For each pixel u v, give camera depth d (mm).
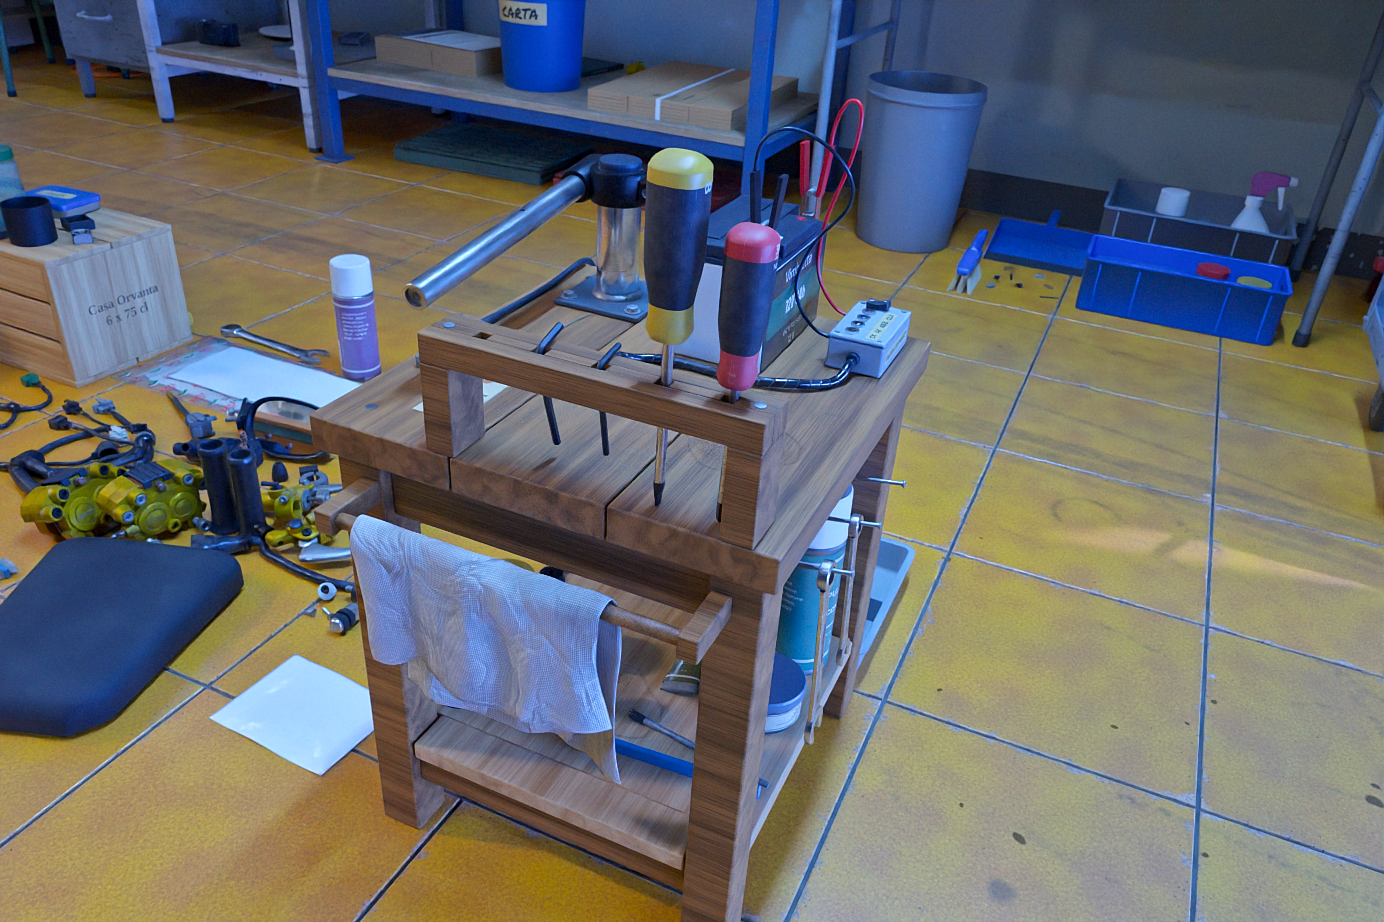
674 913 938
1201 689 1248
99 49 3268
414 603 764
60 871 936
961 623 1324
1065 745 1149
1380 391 1840
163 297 1814
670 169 574
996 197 2894
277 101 3543
